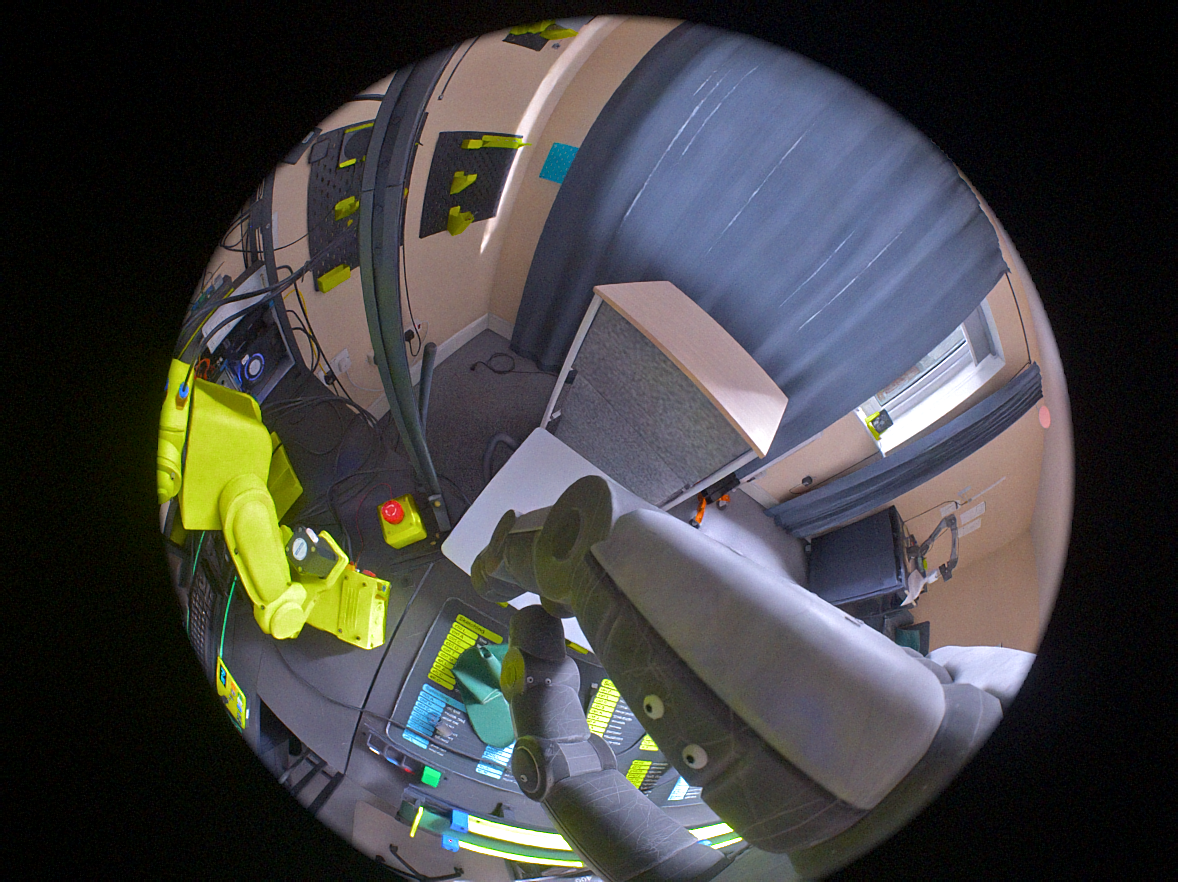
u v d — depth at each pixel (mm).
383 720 197
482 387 1358
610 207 738
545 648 98
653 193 668
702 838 176
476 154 444
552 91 305
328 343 527
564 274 1054
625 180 632
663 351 468
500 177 644
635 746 326
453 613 332
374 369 842
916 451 899
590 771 56
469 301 1200
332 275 371
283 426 274
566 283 1076
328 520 287
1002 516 669
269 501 98
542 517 61
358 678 212
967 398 600
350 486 323
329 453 321
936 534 896
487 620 350
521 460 405
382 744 168
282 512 230
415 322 900
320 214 175
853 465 1292
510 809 188
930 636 1292
